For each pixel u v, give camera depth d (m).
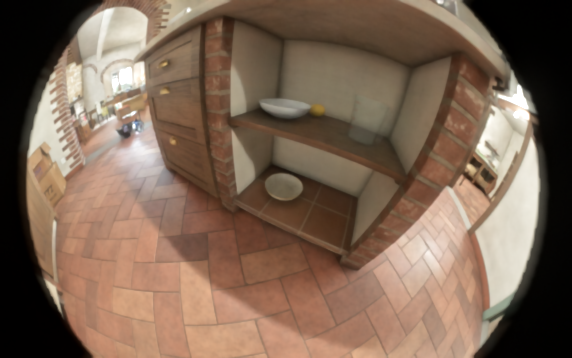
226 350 0.283
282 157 0.927
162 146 0.766
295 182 0.827
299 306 0.458
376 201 0.504
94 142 1.376
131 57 3.212
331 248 0.576
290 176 0.839
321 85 0.586
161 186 0.841
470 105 0.108
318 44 0.468
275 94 0.681
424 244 0.683
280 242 0.679
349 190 0.835
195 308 0.384
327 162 0.805
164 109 0.556
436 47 0.113
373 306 0.439
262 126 0.435
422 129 0.272
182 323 0.318
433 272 0.514
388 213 0.363
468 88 0.093
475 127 0.120
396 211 0.340
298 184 0.811
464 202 1.168
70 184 0.533
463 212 0.982
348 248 0.573
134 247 0.484
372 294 0.485
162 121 0.613
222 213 0.765
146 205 0.697
